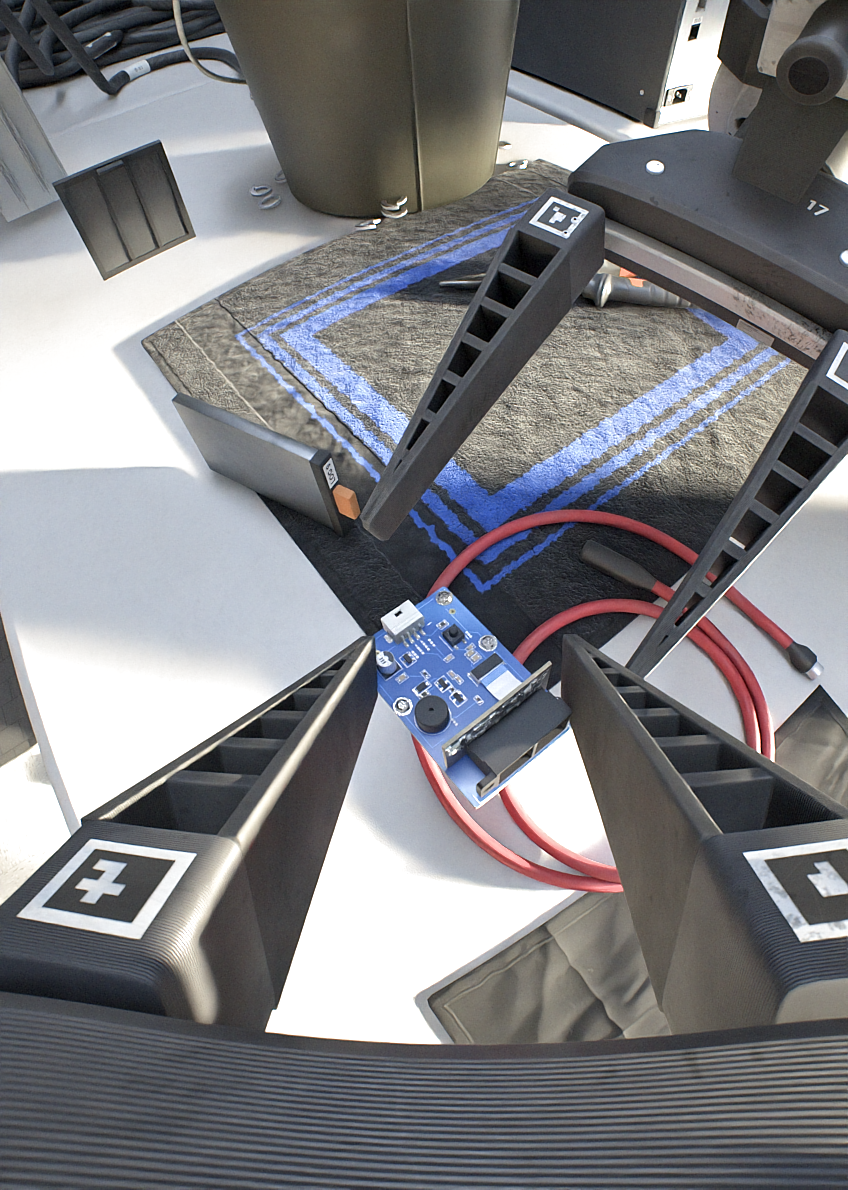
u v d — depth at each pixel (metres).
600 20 0.568
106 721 0.301
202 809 0.076
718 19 0.527
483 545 0.330
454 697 0.162
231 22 0.367
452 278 0.454
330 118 0.408
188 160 0.618
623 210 0.166
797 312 0.155
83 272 0.510
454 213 0.504
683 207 0.151
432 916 0.254
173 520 0.360
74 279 0.506
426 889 0.260
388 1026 0.231
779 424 0.159
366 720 0.147
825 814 0.061
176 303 0.467
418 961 0.244
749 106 0.166
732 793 0.072
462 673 0.166
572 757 0.286
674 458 0.362
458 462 0.365
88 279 0.503
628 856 0.087
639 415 0.379
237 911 0.059
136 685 0.311
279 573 0.339
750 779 0.072
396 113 0.404
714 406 0.382
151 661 0.317
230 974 0.055
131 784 0.285
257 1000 0.061
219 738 0.090
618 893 0.254
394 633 0.168
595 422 0.377
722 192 0.149
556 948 0.244
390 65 0.366
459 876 0.262
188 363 0.422
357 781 0.285
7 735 1.035
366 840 0.271
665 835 0.071
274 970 0.068
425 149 0.442
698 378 0.395
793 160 0.138
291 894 0.078
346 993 0.238
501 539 0.335
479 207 0.509
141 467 0.382
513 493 0.353
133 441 0.394
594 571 0.327
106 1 0.826
